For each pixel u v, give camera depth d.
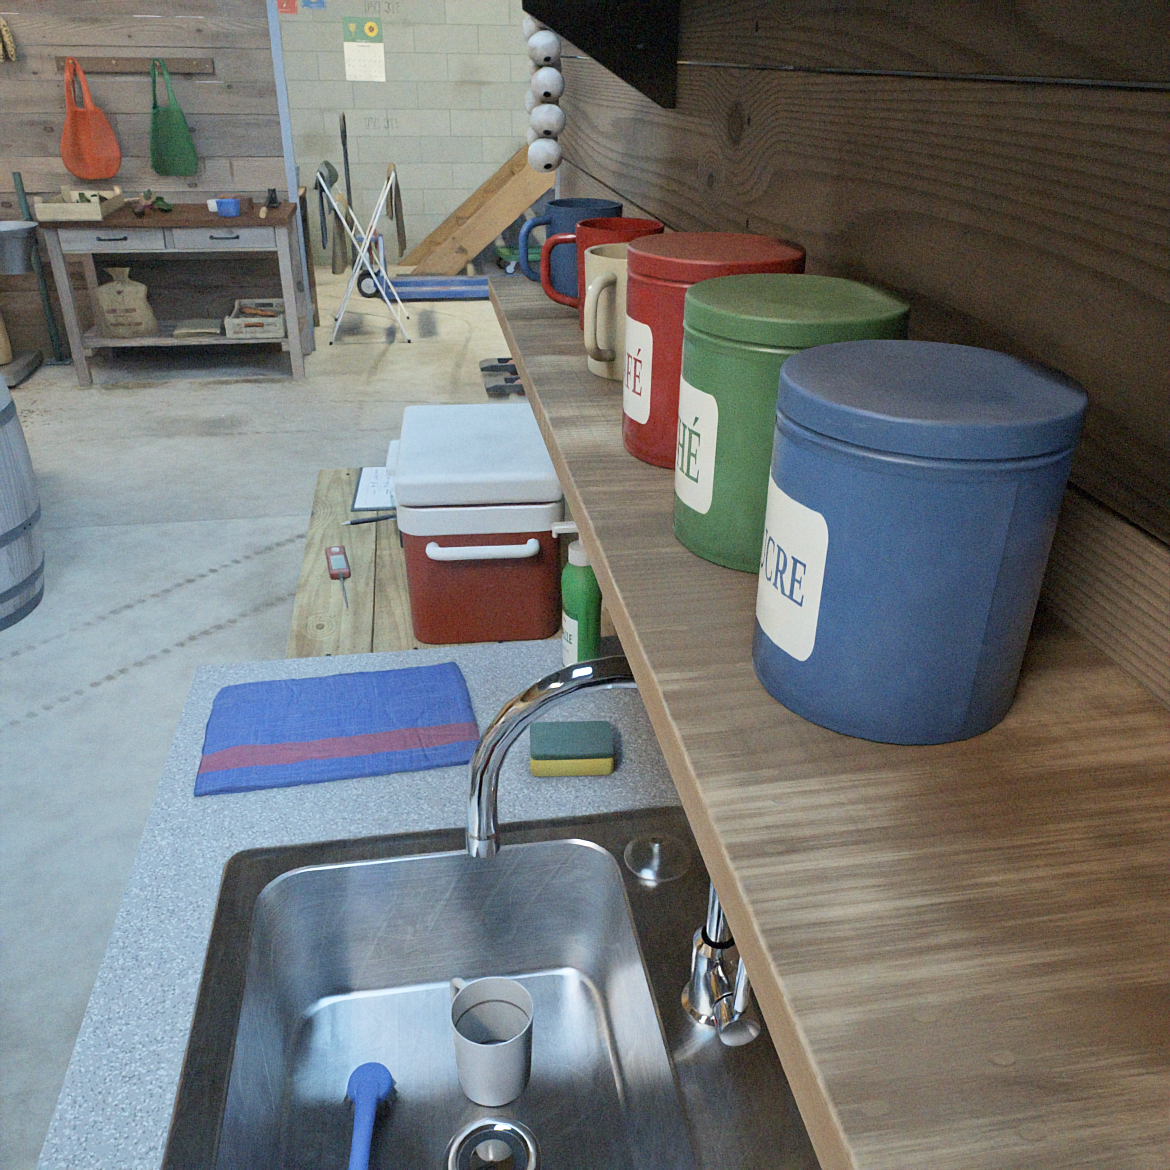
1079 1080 0.257
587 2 1.011
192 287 5.906
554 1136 0.953
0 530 3.043
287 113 5.558
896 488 0.336
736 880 0.319
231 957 0.917
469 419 1.582
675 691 0.411
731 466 0.485
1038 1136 0.244
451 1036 1.048
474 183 8.487
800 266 0.591
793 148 0.759
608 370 0.795
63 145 5.403
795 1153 0.760
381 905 1.052
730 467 0.486
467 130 8.291
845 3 0.657
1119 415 0.425
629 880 1.009
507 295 1.071
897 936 0.298
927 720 0.375
